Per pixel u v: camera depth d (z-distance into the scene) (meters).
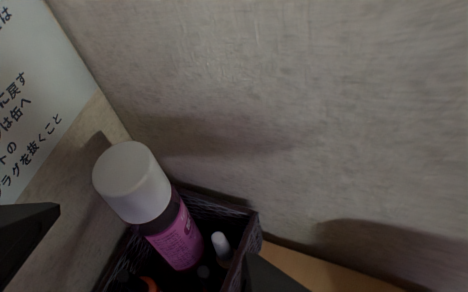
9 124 0.207
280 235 0.332
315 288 0.278
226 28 0.158
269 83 0.172
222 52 0.172
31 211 0.101
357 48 0.129
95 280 0.322
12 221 0.090
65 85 0.237
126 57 0.218
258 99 0.187
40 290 0.263
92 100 0.267
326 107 0.164
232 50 0.167
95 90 0.268
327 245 0.294
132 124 0.297
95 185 0.224
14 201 0.222
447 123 0.140
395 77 0.131
